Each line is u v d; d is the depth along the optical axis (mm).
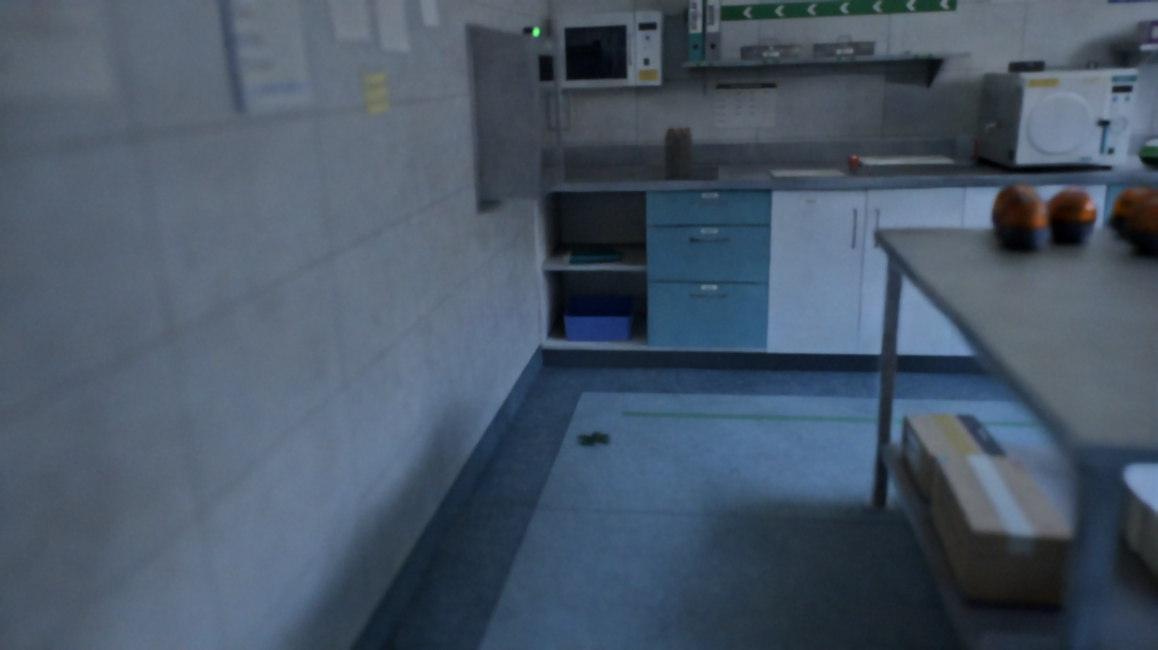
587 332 4297
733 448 3355
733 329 4102
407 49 2388
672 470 3190
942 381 3970
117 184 1246
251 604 1621
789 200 3902
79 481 1178
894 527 2756
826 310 4013
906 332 3987
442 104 2720
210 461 1483
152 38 1321
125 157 1262
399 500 2381
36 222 1099
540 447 3421
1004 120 3896
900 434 3430
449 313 2814
